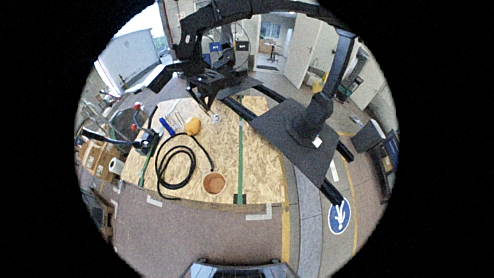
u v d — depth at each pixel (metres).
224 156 0.380
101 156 0.596
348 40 0.064
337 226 0.581
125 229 0.518
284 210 0.785
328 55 1.545
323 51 1.510
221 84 0.168
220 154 0.385
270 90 0.576
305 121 0.317
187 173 0.342
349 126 1.416
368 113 1.914
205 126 0.460
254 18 1.216
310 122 0.307
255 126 0.398
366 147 0.867
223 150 0.394
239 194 0.306
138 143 0.325
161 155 0.378
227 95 0.519
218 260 0.536
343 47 0.090
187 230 0.680
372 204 0.540
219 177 0.327
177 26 1.185
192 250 0.572
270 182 0.326
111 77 1.802
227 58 0.282
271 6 0.061
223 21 0.086
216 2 0.051
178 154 0.383
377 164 0.881
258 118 0.422
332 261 0.331
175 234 0.641
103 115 0.393
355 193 0.735
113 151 0.805
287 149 0.342
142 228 0.598
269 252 0.572
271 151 0.390
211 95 0.222
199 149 0.396
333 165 0.993
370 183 0.737
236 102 0.492
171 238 0.610
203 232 0.685
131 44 1.954
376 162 0.909
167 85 2.219
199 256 0.545
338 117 1.539
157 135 0.427
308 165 0.306
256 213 0.788
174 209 0.778
